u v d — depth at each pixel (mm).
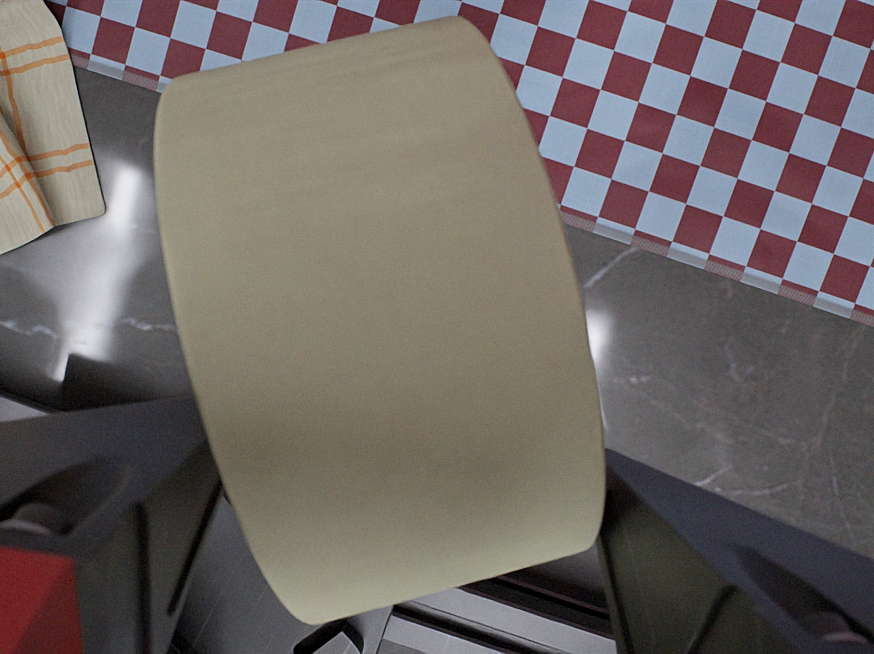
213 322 81
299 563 91
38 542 53
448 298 83
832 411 333
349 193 85
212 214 84
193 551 91
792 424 335
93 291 351
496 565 105
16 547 52
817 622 62
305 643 318
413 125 89
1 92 339
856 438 334
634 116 321
